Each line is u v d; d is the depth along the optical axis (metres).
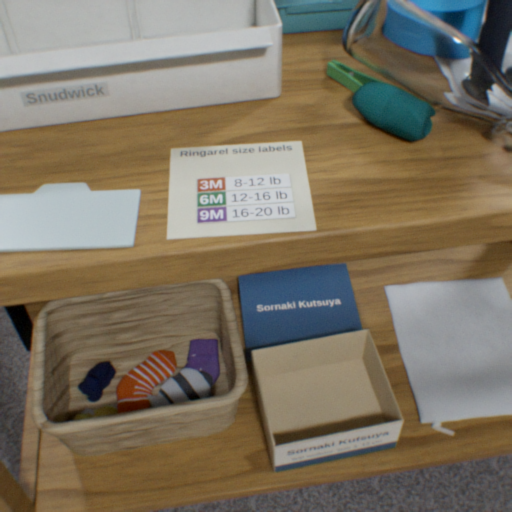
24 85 0.508
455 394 0.904
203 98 0.545
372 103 0.506
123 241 0.446
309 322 0.981
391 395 0.842
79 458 0.871
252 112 0.546
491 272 1.067
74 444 0.836
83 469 0.861
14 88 0.509
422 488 1.072
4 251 0.446
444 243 0.476
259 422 0.900
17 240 0.450
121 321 0.960
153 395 0.925
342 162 0.500
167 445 0.881
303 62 0.595
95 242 0.446
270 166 0.497
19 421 1.174
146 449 0.878
